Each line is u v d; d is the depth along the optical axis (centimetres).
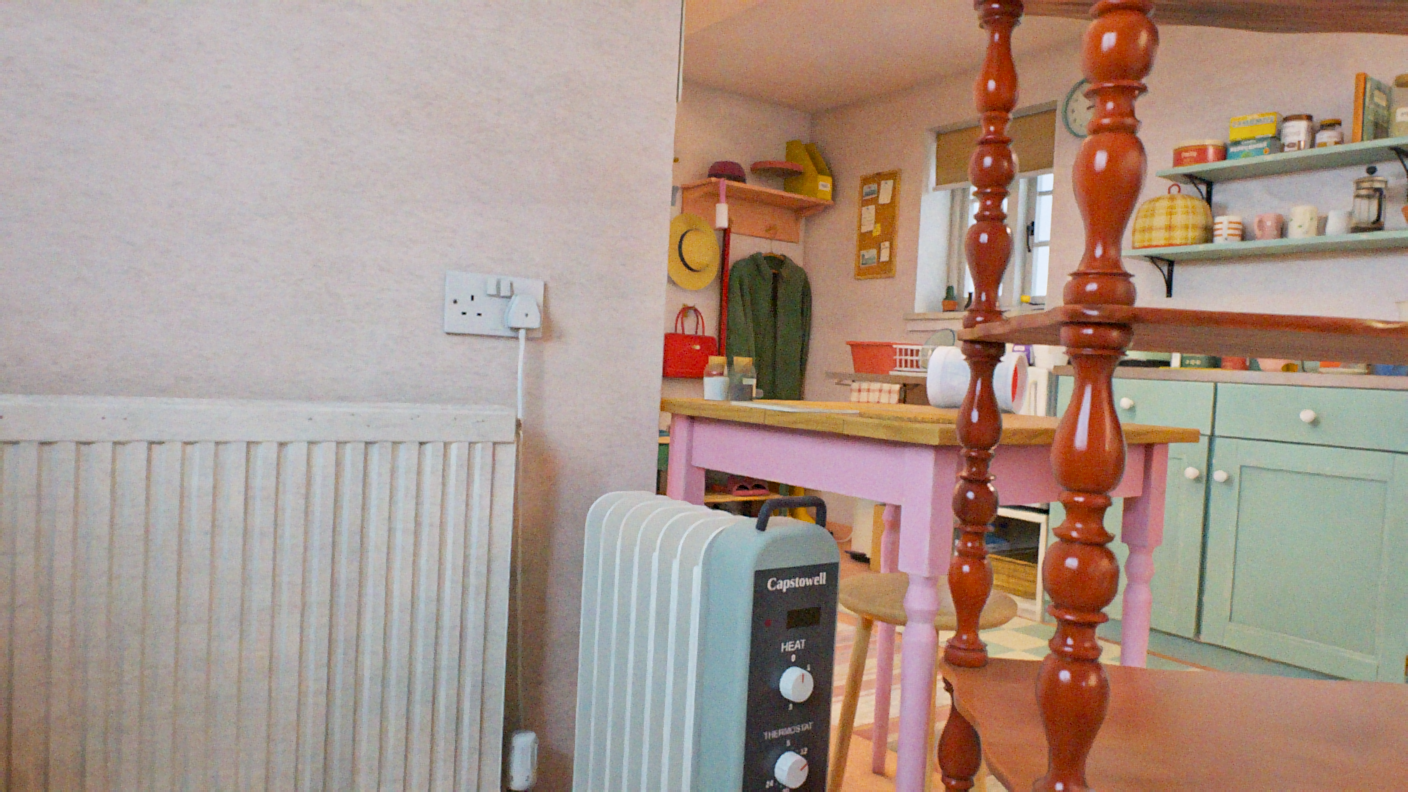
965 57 407.5
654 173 155.7
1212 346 83.9
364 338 130.6
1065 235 382.4
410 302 134.0
